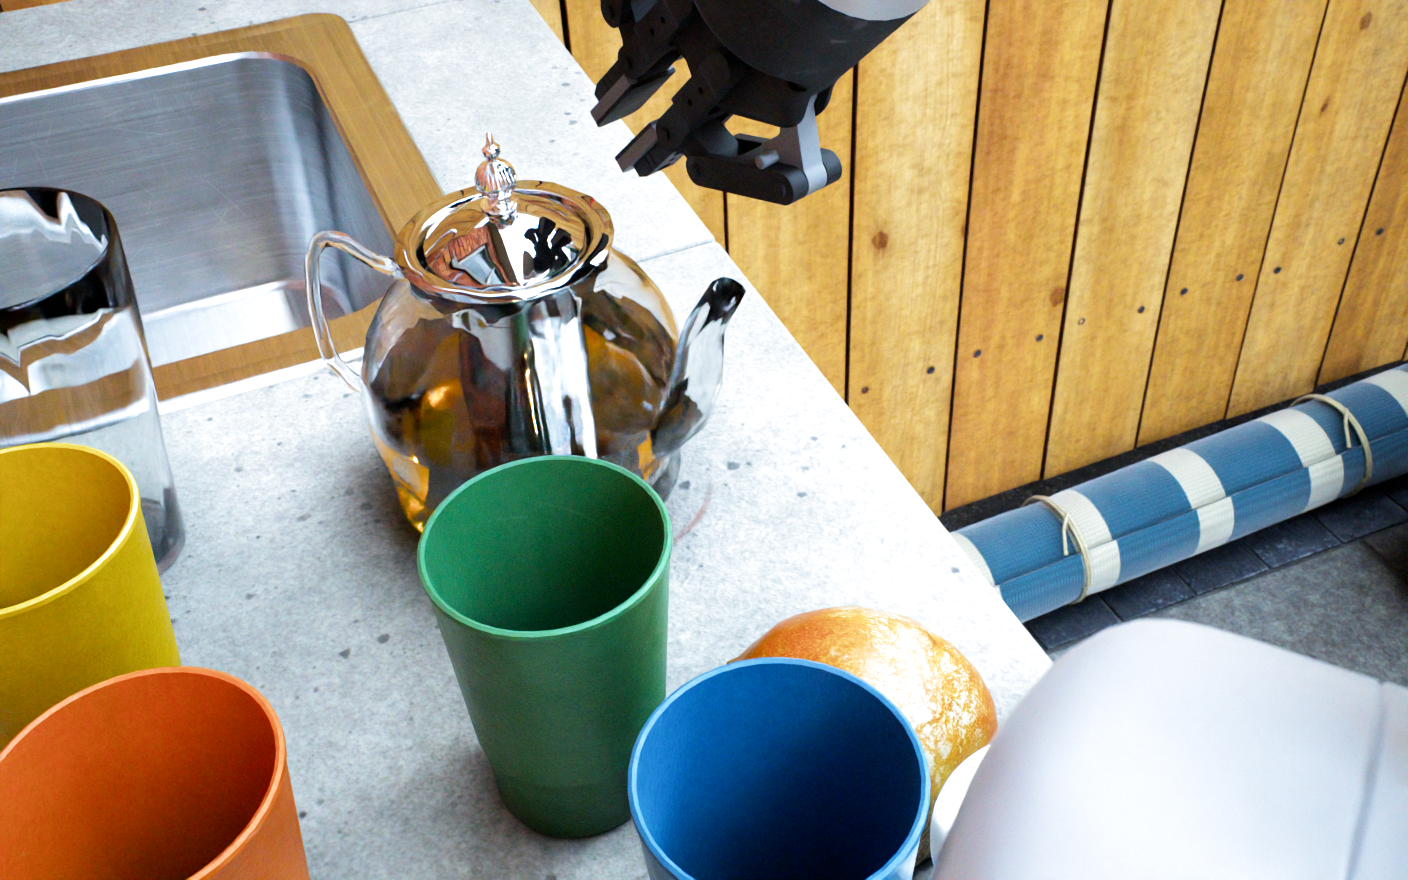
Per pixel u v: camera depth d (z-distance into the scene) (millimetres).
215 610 648
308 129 1051
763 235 1546
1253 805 149
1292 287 1925
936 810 471
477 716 516
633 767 426
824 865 497
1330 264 1926
